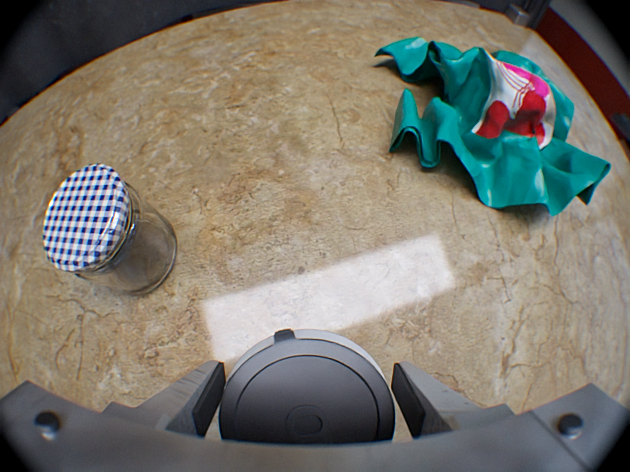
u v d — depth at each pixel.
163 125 0.249
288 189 0.229
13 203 0.220
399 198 0.229
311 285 0.205
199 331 0.192
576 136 0.277
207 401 0.082
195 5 0.311
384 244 0.217
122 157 0.237
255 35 0.297
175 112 0.254
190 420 0.071
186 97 0.261
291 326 0.196
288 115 0.253
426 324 0.198
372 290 0.205
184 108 0.255
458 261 0.214
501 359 0.189
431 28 0.322
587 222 0.233
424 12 0.340
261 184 0.229
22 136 0.253
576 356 0.187
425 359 0.190
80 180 0.134
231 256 0.210
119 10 0.245
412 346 0.193
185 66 0.278
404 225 0.222
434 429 0.065
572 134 0.277
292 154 0.239
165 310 0.195
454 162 0.244
